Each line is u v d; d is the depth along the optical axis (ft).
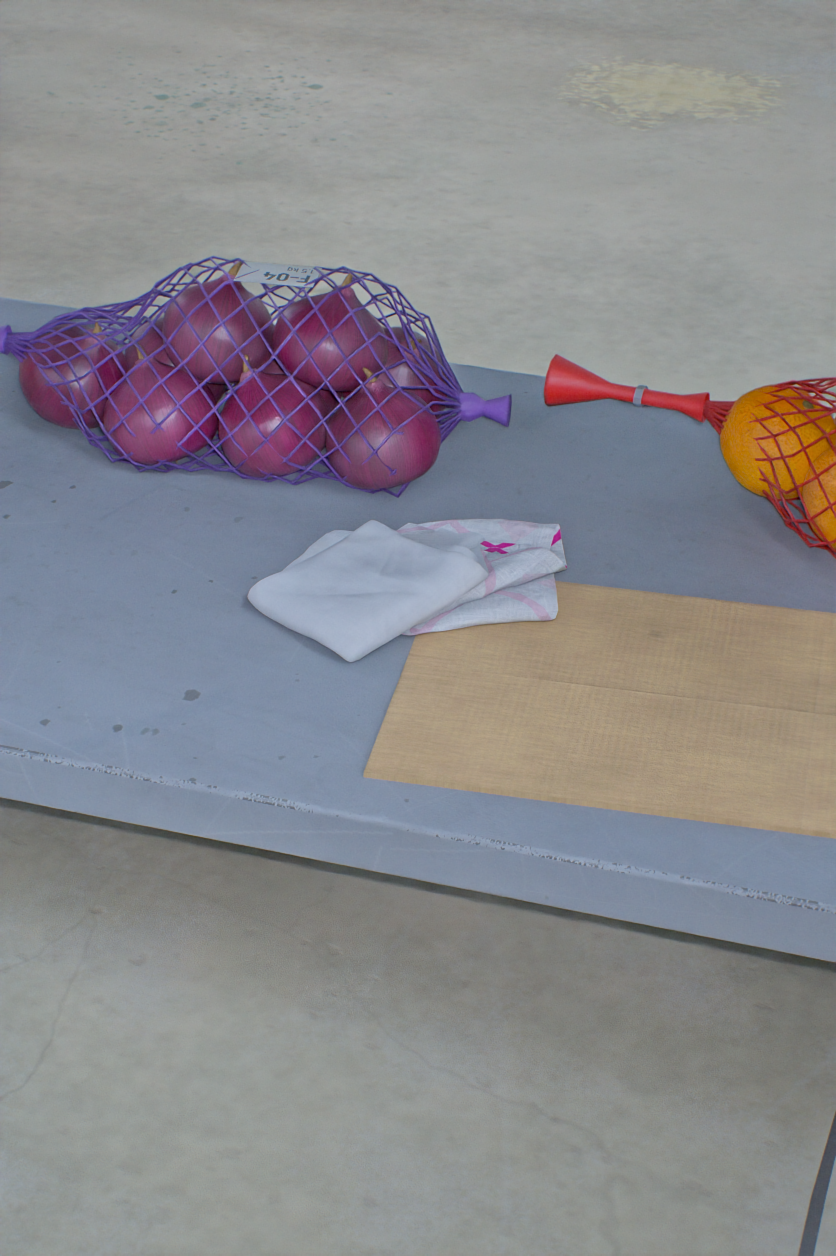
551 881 4.134
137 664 4.575
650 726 4.409
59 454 5.263
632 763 4.312
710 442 5.355
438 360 5.291
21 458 5.246
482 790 4.246
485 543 4.869
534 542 4.890
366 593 4.610
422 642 4.634
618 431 5.392
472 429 5.390
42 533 4.979
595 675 4.547
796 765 4.314
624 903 4.113
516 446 5.326
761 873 4.070
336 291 5.039
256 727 4.407
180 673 4.551
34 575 4.839
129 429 5.074
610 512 5.087
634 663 4.584
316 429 5.084
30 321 5.820
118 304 5.324
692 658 4.601
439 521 4.939
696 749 4.351
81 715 4.430
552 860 4.111
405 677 4.532
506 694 4.489
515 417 5.441
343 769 4.302
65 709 4.446
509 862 4.139
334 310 5.069
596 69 9.009
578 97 8.759
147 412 5.059
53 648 4.617
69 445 5.299
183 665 4.574
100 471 5.202
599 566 4.902
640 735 4.385
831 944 4.032
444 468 5.237
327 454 5.057
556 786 4.250
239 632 4.674
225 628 4.685
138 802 4.311
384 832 4.185
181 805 4.285
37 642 4.633
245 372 5.093
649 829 4.168
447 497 5.130
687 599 4.780
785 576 4.880
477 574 4.606
